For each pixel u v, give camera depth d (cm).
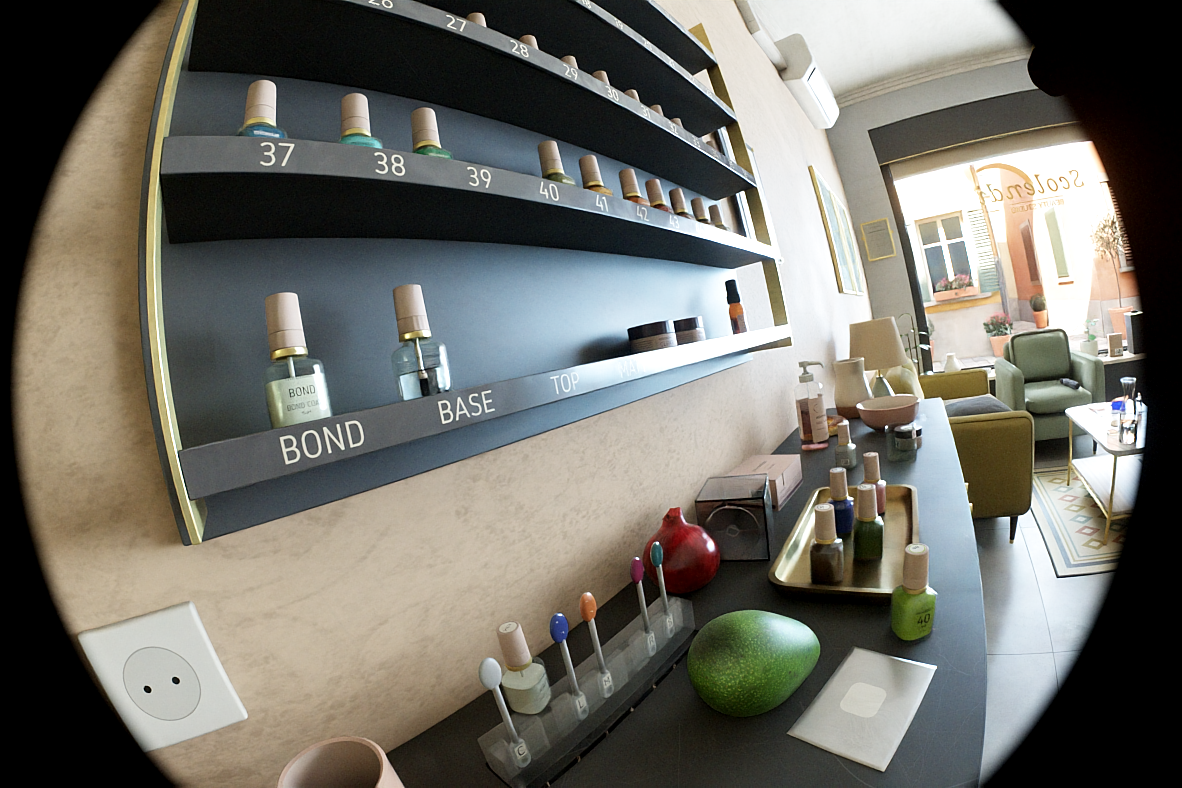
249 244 20.7
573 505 40.0
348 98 21.6
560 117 37.5
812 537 42.9
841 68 235.9
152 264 11.5
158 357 11.7
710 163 54.0
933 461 52.4
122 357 16.0
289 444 15.3
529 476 36.6
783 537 45.6
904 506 42.4
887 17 170.6
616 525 44.2
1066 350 173.3
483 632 31.1
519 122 37.0
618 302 46.0
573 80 31.8
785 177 126.9
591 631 26.3
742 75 114.4
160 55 15.6
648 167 52.9
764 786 16.5
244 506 19.4
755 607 34.2
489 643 31.3
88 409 14.2
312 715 20.5
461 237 31.1
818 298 133.7
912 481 48.7
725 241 50.2
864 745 16.5
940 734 14.5
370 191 20.3
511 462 35.3
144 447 16.6
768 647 21.3
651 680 27.5
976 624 21.2
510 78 29.9
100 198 14.4
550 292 38.6
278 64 20.2
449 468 31.1
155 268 11.7
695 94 55.5
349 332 25.2
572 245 39.9
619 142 44.7
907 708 17.6
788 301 102.8
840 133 290.0
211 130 18.4
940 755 13.2
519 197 26.1
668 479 52.2
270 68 20.3
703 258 57.6
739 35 129.4
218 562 18.8
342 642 23.3
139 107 15.4
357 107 21.8
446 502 30.5
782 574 36.7
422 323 24.3
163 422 11.7
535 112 35.8
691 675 22.7
